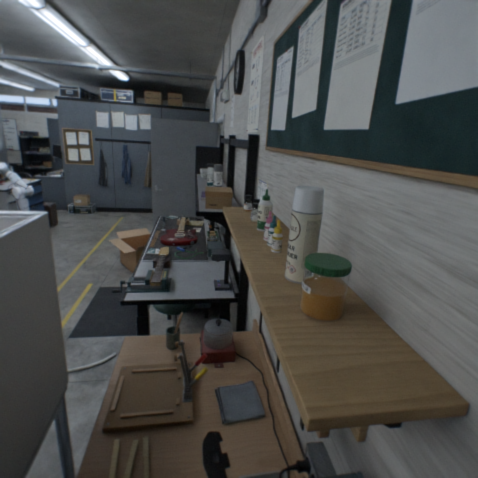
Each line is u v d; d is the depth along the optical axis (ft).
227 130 10.605
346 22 2.236
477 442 1.218
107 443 3.196
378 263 1.880
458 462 1.302
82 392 7.291
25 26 11.339
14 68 18.795
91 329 9.589
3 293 2.567
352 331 1.674
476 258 1.233
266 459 3.146
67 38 12.507
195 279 6.850
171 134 14.725
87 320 10.027
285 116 3.707
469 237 1.265
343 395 1.239
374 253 1.923
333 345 1.545
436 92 1.396
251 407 3.703
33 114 31.063
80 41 11.969
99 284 12.444
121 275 13.351
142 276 6.528
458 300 1.313
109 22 10.333
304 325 1.699
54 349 3.557
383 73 1.795
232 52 9.523
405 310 1.637
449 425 1.350
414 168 1.518
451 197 1.356
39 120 31.303
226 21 9.558
